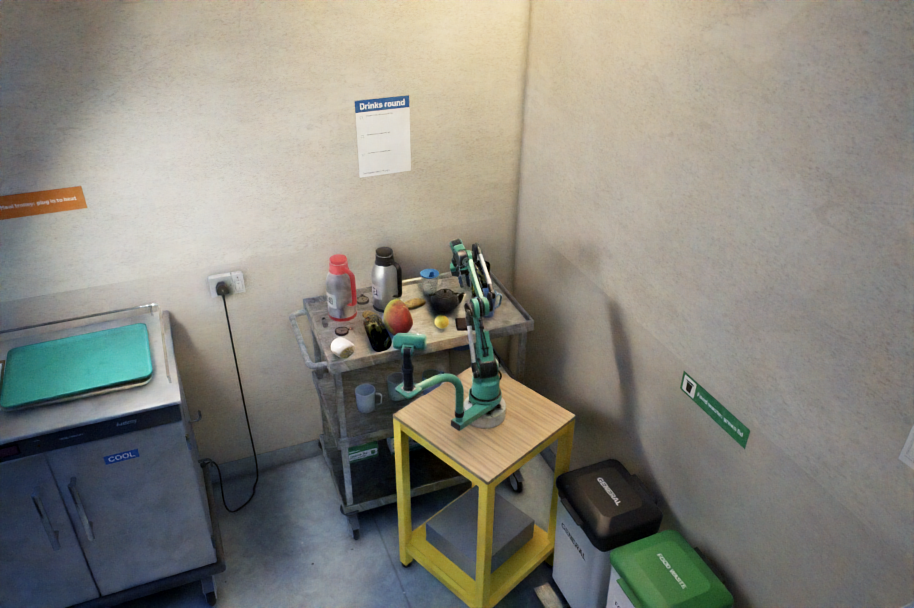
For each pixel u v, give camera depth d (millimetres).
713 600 2148
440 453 2390
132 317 2655
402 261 3089
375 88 2671
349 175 2802
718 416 2177
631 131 2302
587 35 2424
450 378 2223
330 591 2820
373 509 3171
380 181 2865
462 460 2328
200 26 2347
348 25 2523
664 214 2229
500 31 2747
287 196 2747
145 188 2532
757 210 1868
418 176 2918
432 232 3075
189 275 2753
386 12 2550
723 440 2179
